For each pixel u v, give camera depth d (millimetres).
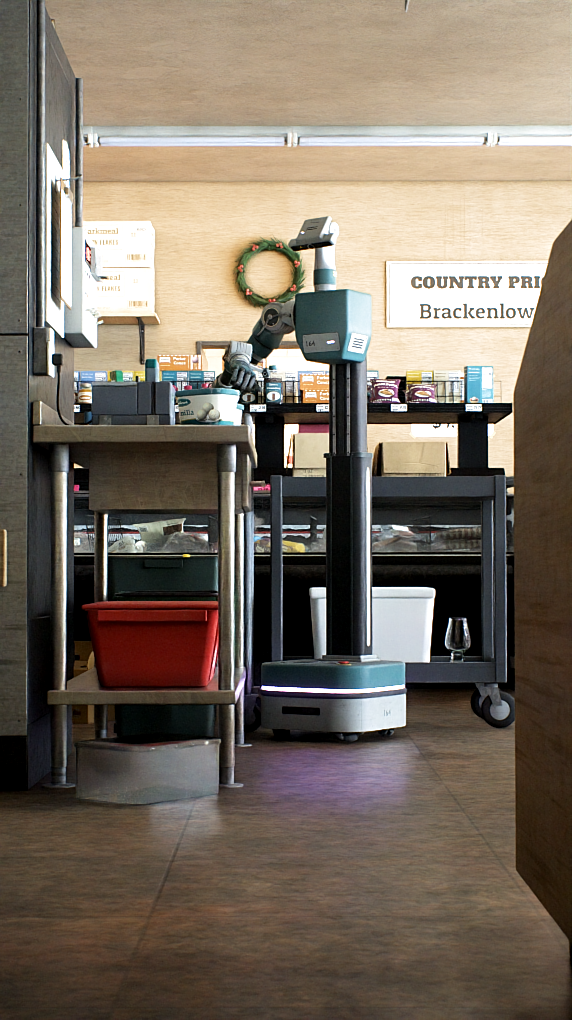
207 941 2753
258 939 2767
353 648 6105
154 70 10072
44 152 4771
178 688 4780
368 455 6149
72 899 3103
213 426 4682
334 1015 2296
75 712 6966
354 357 6044
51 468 4723
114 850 3642
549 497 2404
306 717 5902
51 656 4715
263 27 9274
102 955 2654
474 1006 2342
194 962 2606
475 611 8438
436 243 12950
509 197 12958
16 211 4663
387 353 12929
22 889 3201
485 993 2414
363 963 2598
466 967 2571
